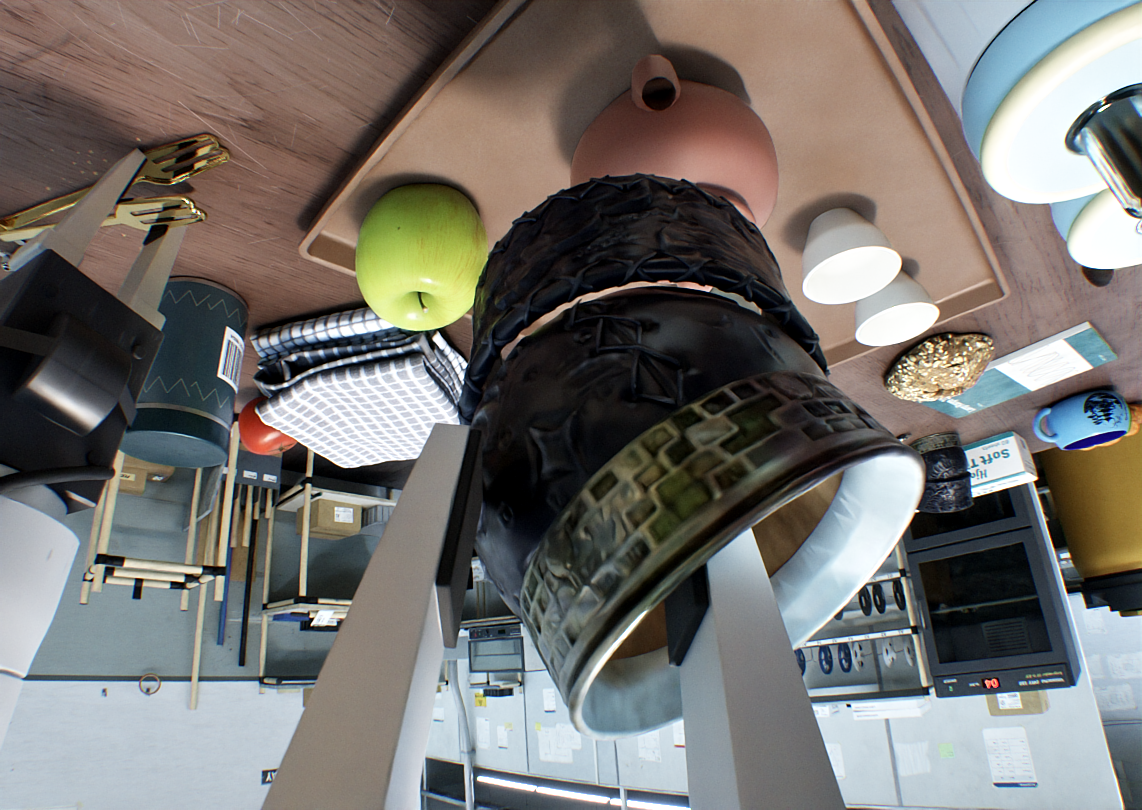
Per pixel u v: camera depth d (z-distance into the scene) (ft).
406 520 0.281
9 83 0.753
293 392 1.389
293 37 0.770
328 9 0.738
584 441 0.324
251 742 8.365
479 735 18.197
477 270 1.056
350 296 1.398
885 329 1.480
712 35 0.810
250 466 8.946
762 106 0.937
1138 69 0.432
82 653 7.213
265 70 0.813
